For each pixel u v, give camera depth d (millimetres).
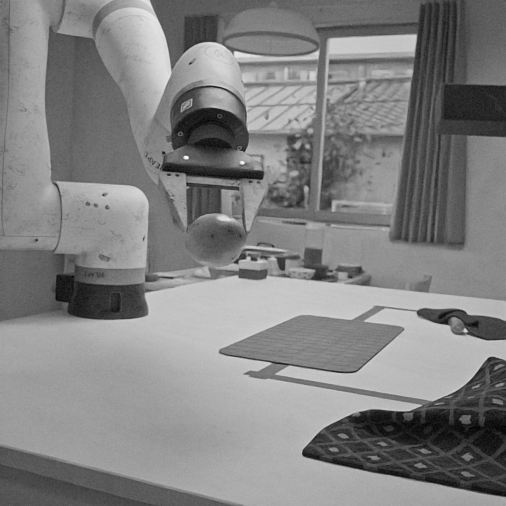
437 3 3229
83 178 4243
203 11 3789
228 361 994
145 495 567
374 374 966
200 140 834
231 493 551
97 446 636
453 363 1063
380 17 3459
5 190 1168
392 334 1259
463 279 3346
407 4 3402
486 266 3300
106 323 1226
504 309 1688
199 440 667
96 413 730
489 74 3260
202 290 1723
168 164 801
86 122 4217
